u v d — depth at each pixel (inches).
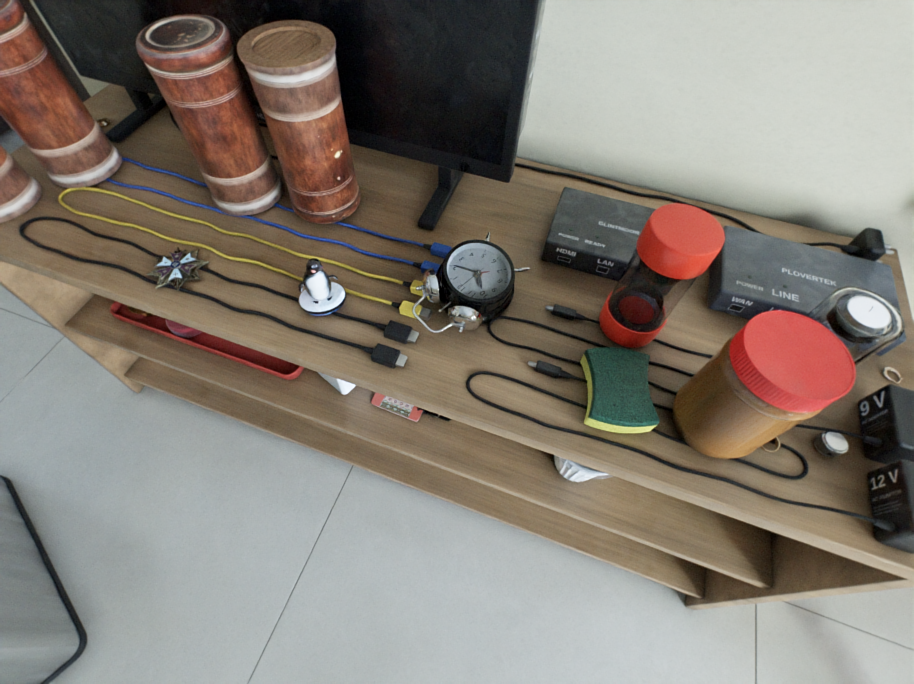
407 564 36.12
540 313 22.76
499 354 21.44
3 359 45.34
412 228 25.78
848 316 18.08
